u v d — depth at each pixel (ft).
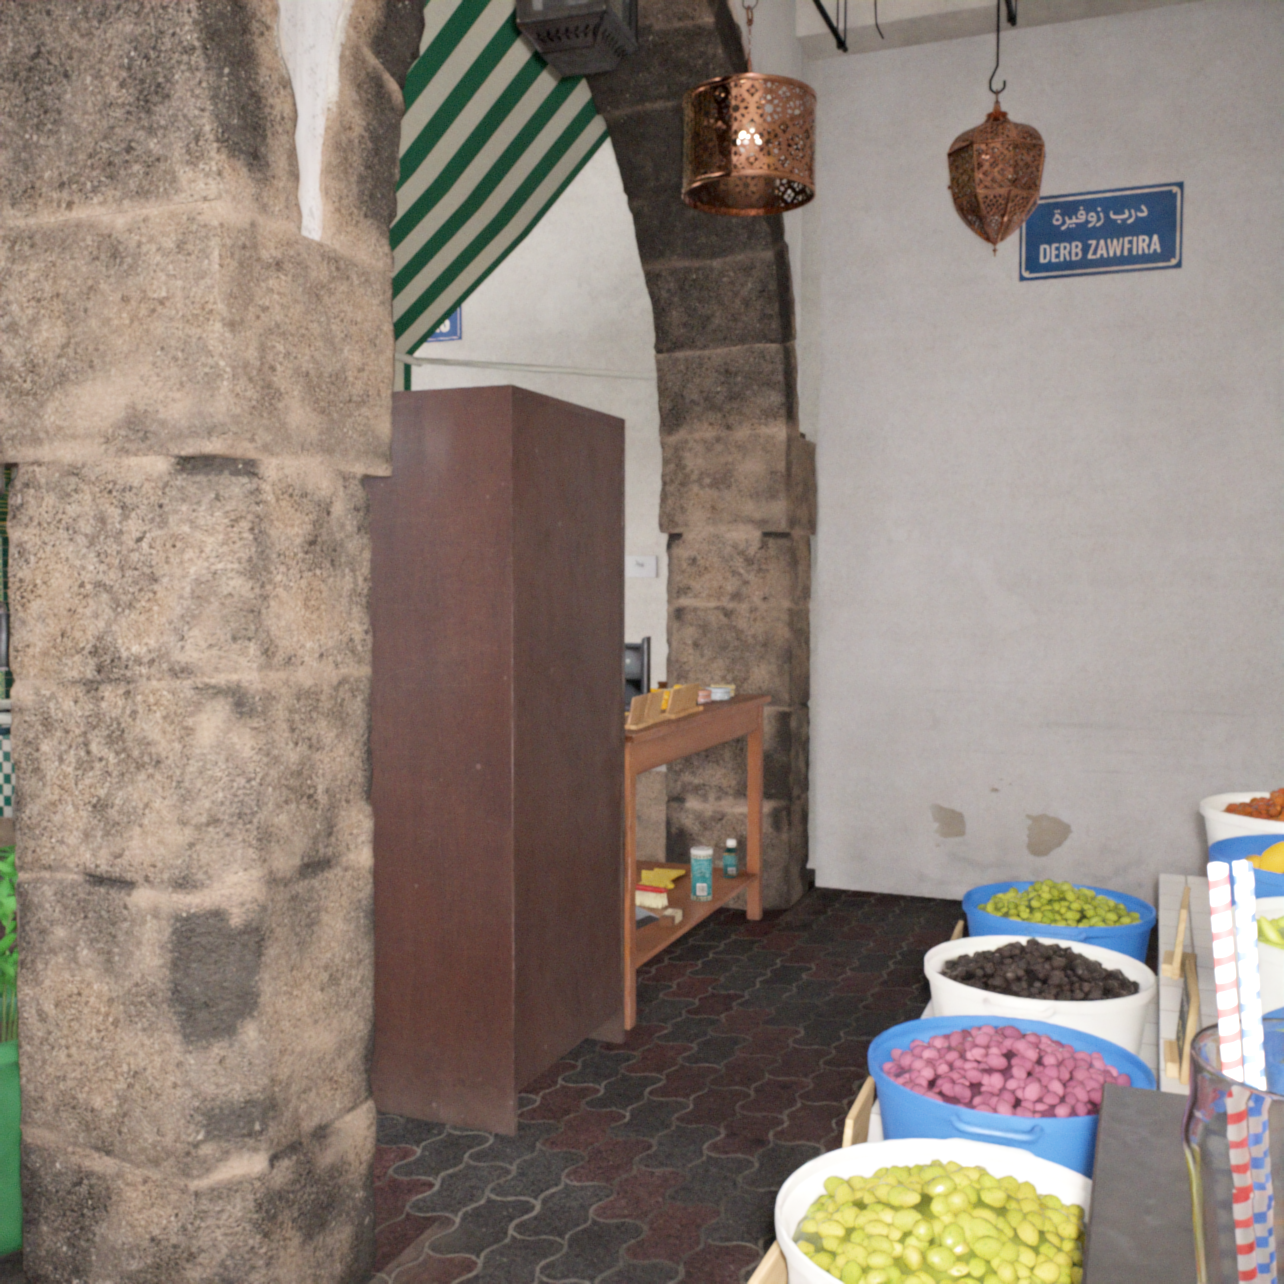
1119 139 14.746
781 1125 9.250
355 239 6.882
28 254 6.303
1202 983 5.242
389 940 9.361
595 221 17.258
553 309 17.548
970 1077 4.362
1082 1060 4.485
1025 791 15.449
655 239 14.583
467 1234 7.690
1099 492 14.989
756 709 14.660
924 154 15.582
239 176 5.997
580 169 16.089
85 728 6.314
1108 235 14.823
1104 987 5.465
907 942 13.937
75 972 6.416
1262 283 14.252
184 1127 6.183
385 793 9.321
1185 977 4.426
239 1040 6.245
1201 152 14.428
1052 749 15.310
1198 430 14.561
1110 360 14.882
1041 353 15.167
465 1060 9.160
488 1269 7.300
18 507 6.434
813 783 17.455
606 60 7.971
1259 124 14.196
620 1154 8.769
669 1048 10.759
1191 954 5.471
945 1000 5.541
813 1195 3.717
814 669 17.382
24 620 6.466
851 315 16.002
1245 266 14.309
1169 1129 2.319
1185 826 14.789
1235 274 14.350
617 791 10.690
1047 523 15.223
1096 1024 5.228
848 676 16.210
